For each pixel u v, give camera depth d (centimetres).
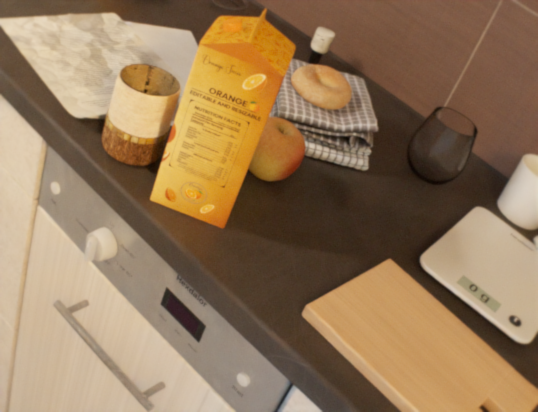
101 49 100.3
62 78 90.8
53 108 84.9
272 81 67.0
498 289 83.8
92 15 108.0
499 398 68.9
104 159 80.4
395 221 91.0
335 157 95.7
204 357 79.5
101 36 103.4
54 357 104.6
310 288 75.1
